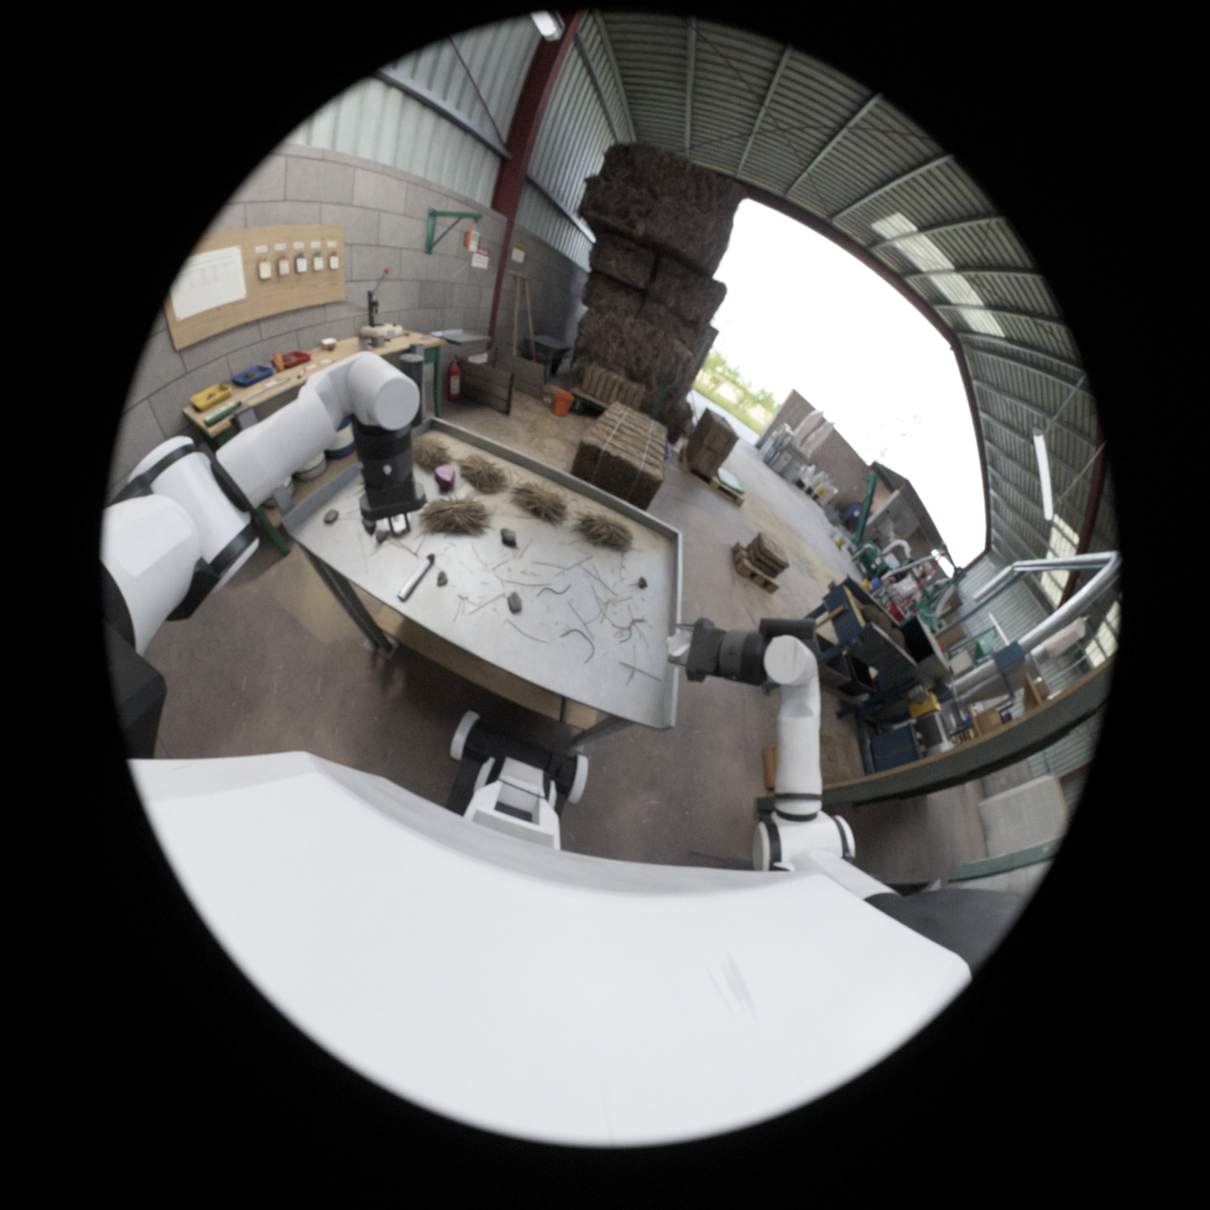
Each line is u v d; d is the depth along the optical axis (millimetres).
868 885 96
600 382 3192
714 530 2987
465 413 2490
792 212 2724
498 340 2959
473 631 536
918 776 533
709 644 460
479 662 1019
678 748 1336
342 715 775
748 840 1103
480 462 788
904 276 2405
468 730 866
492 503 777
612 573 803
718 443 3238
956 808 1912
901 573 4599
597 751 1184
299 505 433
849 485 8285
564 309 4209
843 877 121
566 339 5114
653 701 608
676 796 1166
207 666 437
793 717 313
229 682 497
